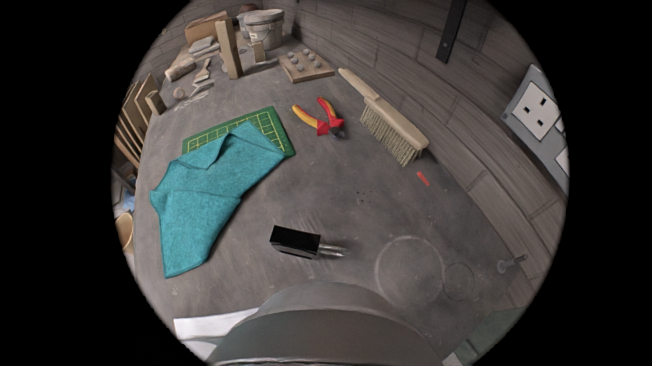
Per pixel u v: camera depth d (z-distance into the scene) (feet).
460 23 0.686
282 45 2.358
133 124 2.474
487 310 0.708
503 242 0.933
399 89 1.314
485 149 0.896
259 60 1.993
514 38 0.497
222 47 1.473
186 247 0.815
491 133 0.828
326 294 0.252
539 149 0.514
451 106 0.995
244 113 1.446
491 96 0.745
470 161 1.019
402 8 0.923
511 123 0.598
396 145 1.304
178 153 1.190
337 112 1.480
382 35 1.191
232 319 0.635
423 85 1.110
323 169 1.167
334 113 1.384
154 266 0.732
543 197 0.637
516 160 0.740
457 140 1.053
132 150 2.747
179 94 1.671
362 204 1.050
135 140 2.698
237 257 0.843
